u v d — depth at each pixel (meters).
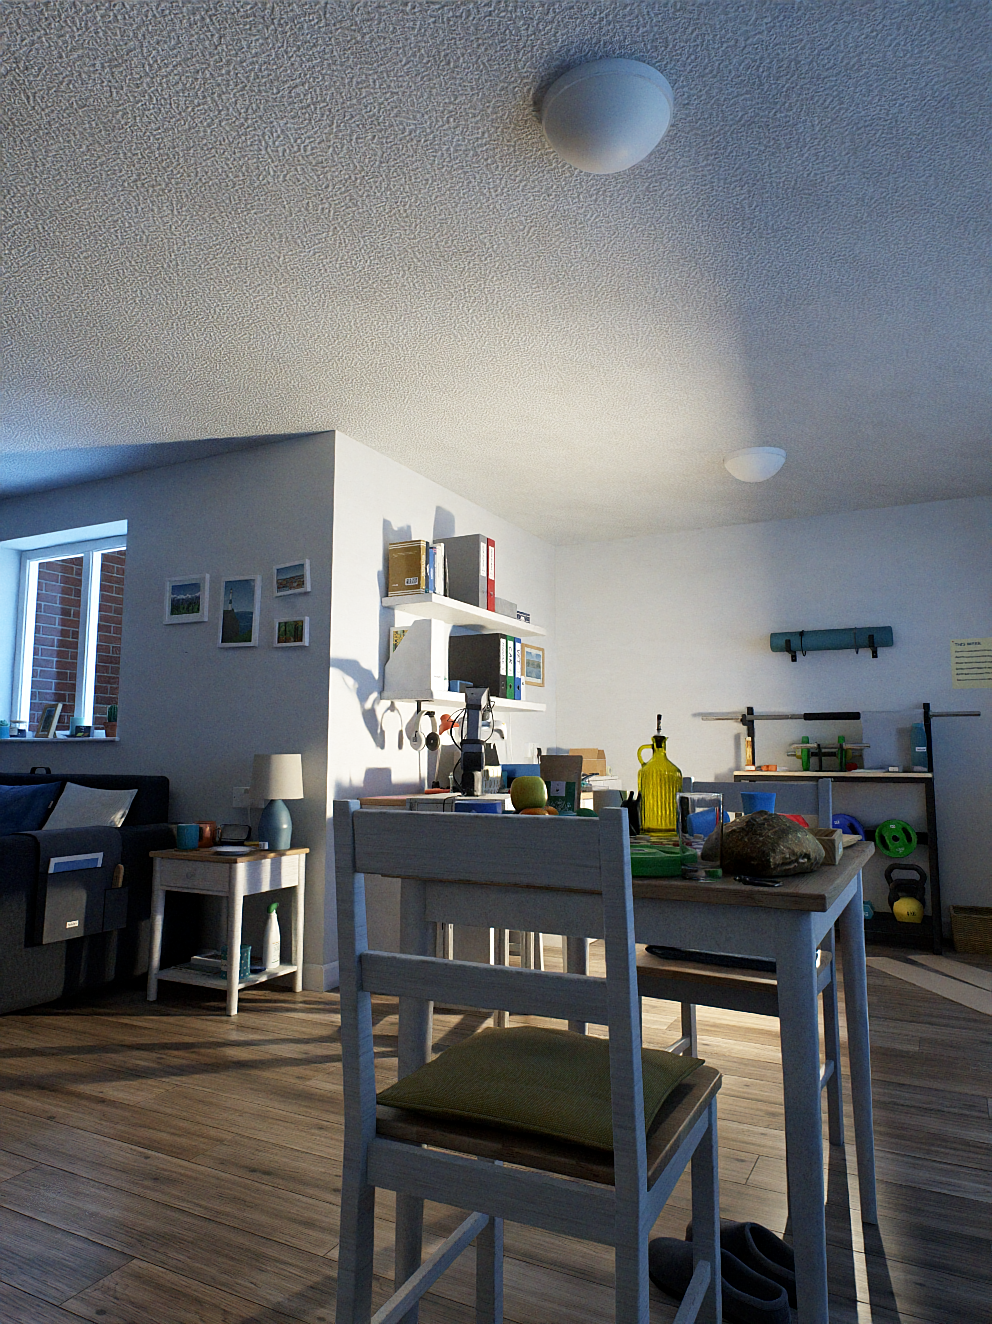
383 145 1.957
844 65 1.728
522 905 1.356
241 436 3.745
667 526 5.193
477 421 3.569
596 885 0.967
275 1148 2.043
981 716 4.470
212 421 3.577
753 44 1.677
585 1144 1.009
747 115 1.863
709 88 1.788
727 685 5.083
